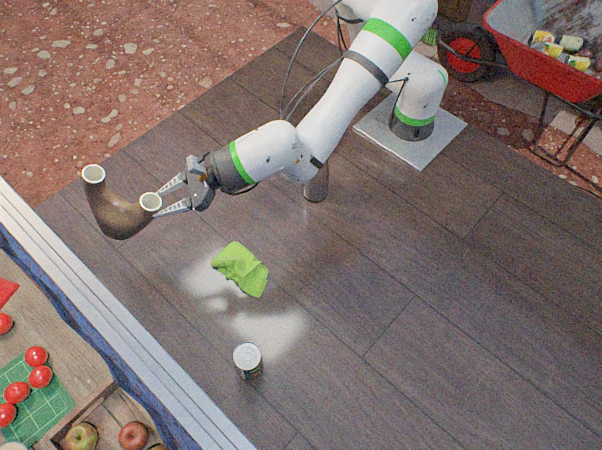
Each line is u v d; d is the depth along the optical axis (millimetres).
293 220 1453
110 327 564
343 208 1478
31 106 2874
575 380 1209
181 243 1407
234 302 1311
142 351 558
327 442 1127
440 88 1438
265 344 1250
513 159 1588
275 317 1289
